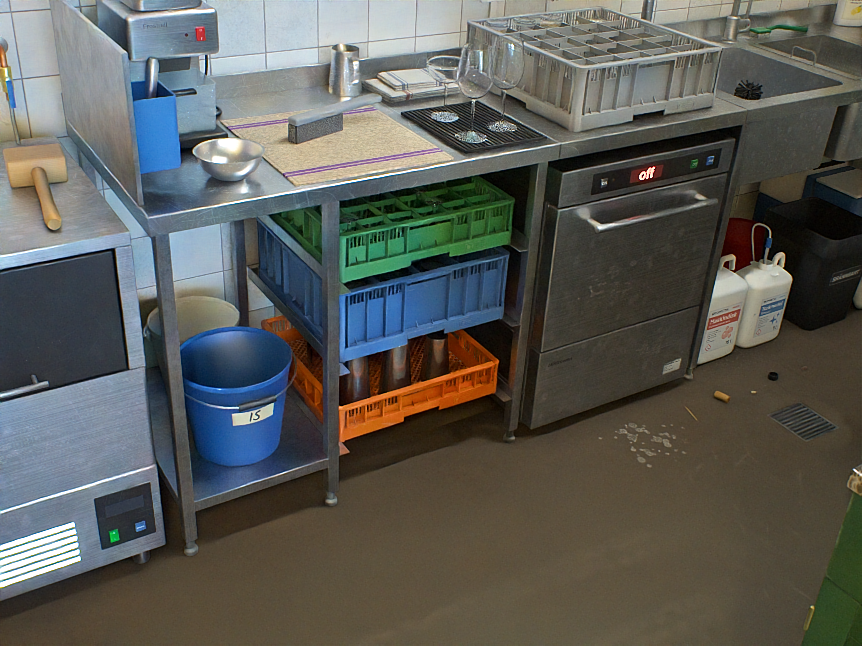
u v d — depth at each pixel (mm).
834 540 2519
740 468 2757
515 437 2830
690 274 2856
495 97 2637
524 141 2335
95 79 1987
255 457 2408
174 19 2061
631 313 2795
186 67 2155
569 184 2433
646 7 3006
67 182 2083
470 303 2547
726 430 2911
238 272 2739
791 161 2951
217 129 2233
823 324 3465
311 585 2297
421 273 2407
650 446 2825
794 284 3424
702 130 2595
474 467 2703
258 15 2482
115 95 1879
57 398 1978
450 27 2796
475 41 2701
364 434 2807
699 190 2705
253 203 1987
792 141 2906
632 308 2787
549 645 2178
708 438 2872
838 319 3504
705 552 2458
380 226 2276
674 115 2579
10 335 1866
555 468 2717
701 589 2348
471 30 2688
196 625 2178
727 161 2711
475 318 2560
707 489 2671
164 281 1984
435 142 2316
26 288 1841
